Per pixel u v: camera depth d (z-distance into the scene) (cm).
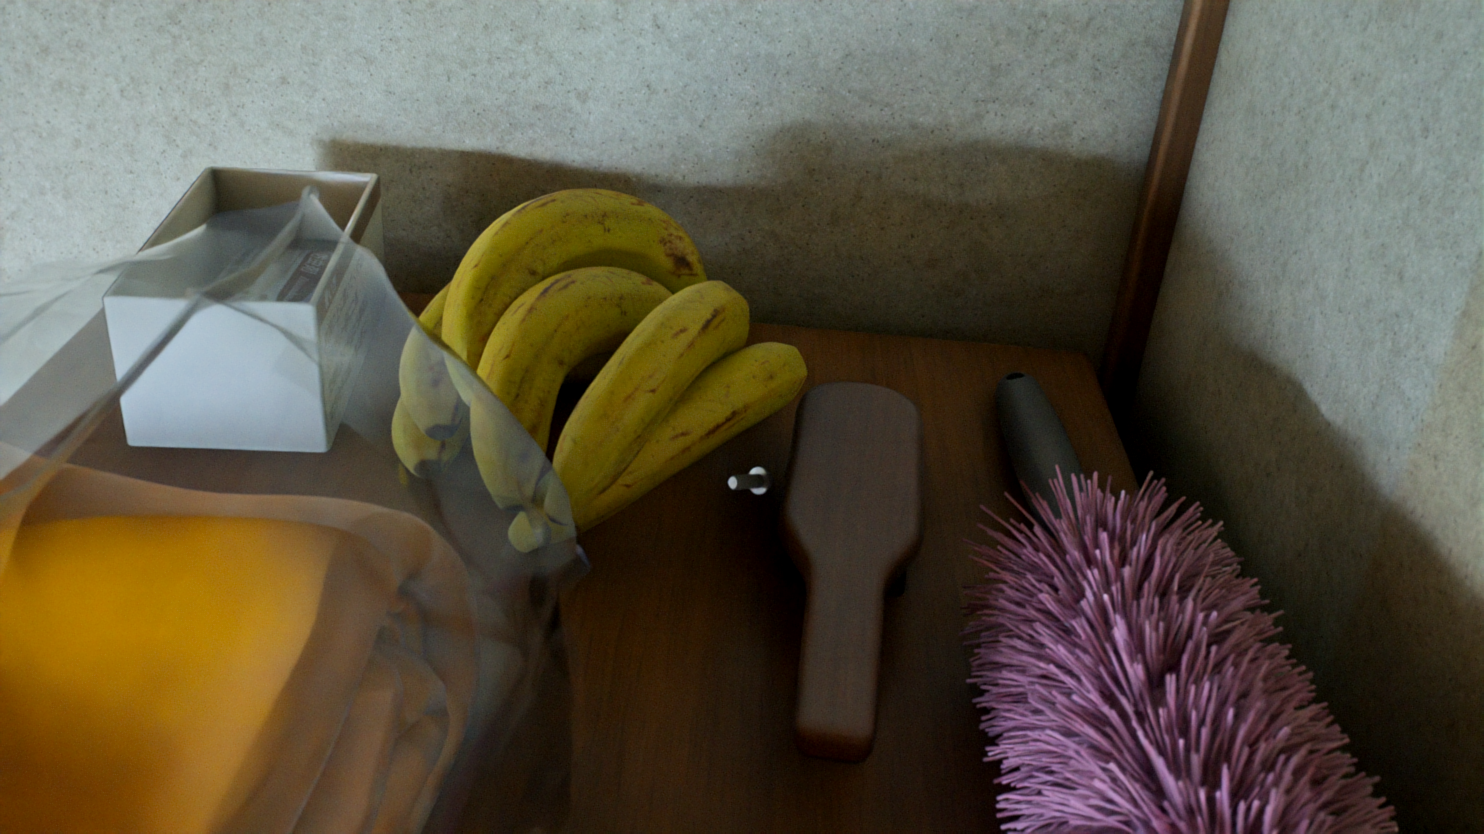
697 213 70.4
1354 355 46.3
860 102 67.1
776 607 49.3
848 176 69.0
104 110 69.1
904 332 73.2
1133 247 69.2
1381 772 41.7
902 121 67.5
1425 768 39.1
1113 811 34.5
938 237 70.4
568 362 51.6
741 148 68.6
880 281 71.8
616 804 40.5
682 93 67.3
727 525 53.6
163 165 70.4
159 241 57.2
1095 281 71.2
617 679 45.3
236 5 66.1
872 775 42.3
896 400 56.2
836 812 40.9
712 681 45.6
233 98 68.5
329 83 67.9
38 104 69.1
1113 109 66.7
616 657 46.3
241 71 67.8
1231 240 59.5
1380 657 42.5
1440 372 40.4
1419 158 42.8
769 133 68.1
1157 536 45.7
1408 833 39.7
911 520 48.6
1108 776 32.9
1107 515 42.6
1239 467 56.2
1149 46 65.1
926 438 60.6
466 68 67.2
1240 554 55.2
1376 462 44.0
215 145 69.8
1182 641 37.0
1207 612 41.1
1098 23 64.6
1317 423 48.9
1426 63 42.8
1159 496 44.3
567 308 51.9
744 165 69.0
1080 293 71.6
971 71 66.1
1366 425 45.0
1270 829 30.3
